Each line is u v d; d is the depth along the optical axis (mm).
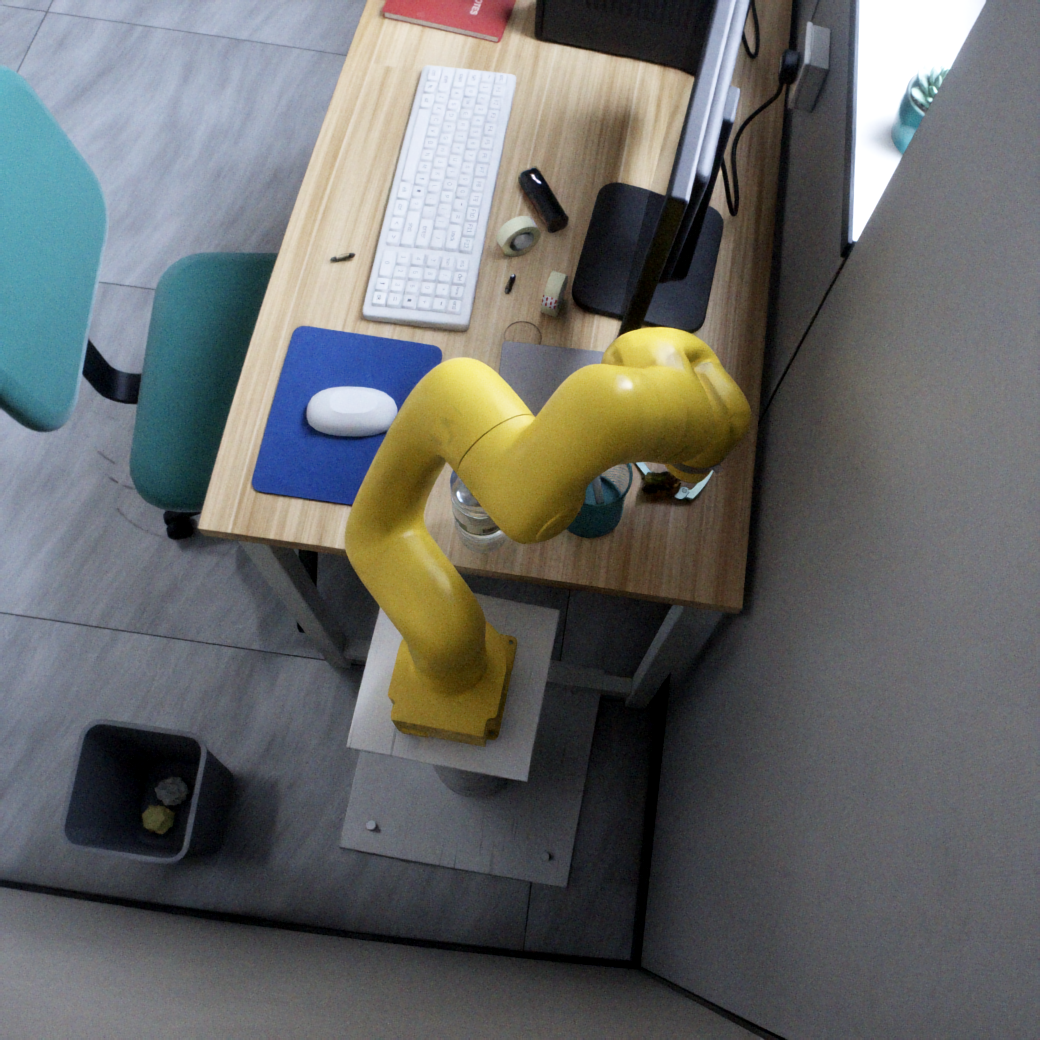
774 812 924
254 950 1086
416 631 865
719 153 1012
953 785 542
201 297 1394
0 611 1636
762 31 1403
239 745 1676
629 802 1802
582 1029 765
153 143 1935
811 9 1335
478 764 1110
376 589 873
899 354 741
